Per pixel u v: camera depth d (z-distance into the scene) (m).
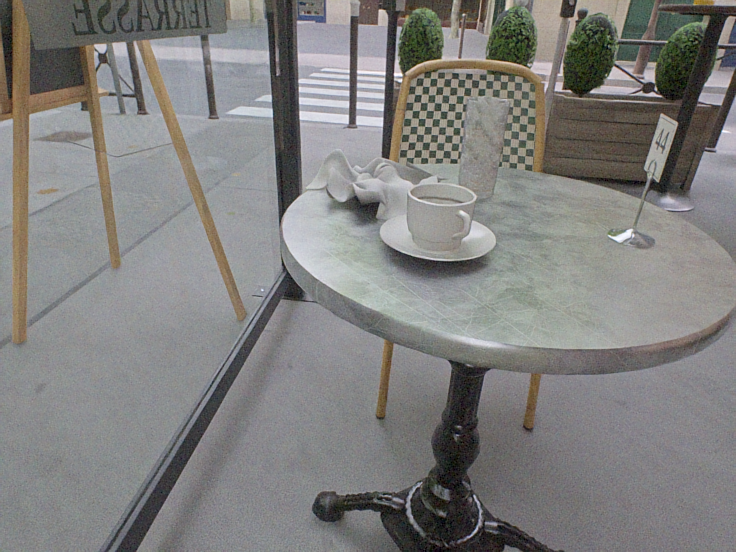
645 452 1.282
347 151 3.889
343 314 0.502
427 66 1.390
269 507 1.102
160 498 1.004
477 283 0.529
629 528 1.088
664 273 0.566
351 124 4.630
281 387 1.451
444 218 0.549
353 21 4.209
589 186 0.850
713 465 1.252
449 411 0.846
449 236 0.562
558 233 0.660
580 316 0.478
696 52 2.988
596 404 1.435
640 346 0.438
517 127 1.425
